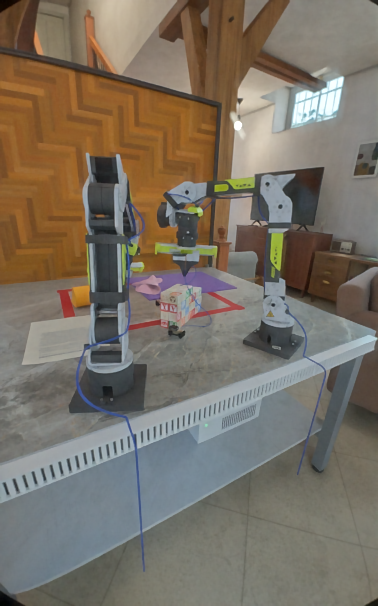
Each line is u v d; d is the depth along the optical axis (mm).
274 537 908
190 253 769
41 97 1070
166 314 842
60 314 927
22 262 1235
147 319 920
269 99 3891
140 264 894
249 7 2069
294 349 731
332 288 3054
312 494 1056
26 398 524
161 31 2303
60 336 774
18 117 1056
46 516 737
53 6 5197
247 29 1802
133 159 1326
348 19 2105
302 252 3356
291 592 767
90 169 481
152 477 864
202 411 536
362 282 1355
